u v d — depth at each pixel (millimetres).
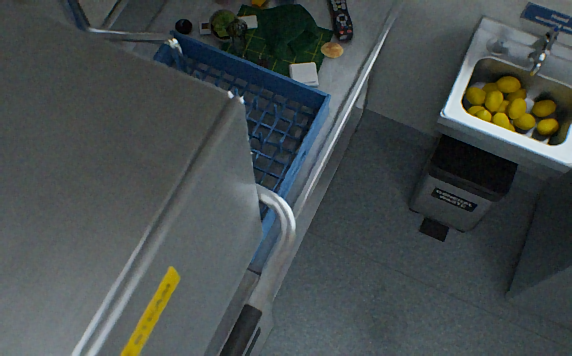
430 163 2116
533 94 1884
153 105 641
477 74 1896
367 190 2593
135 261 580
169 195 603
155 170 612
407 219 2545
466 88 1852
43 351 543
